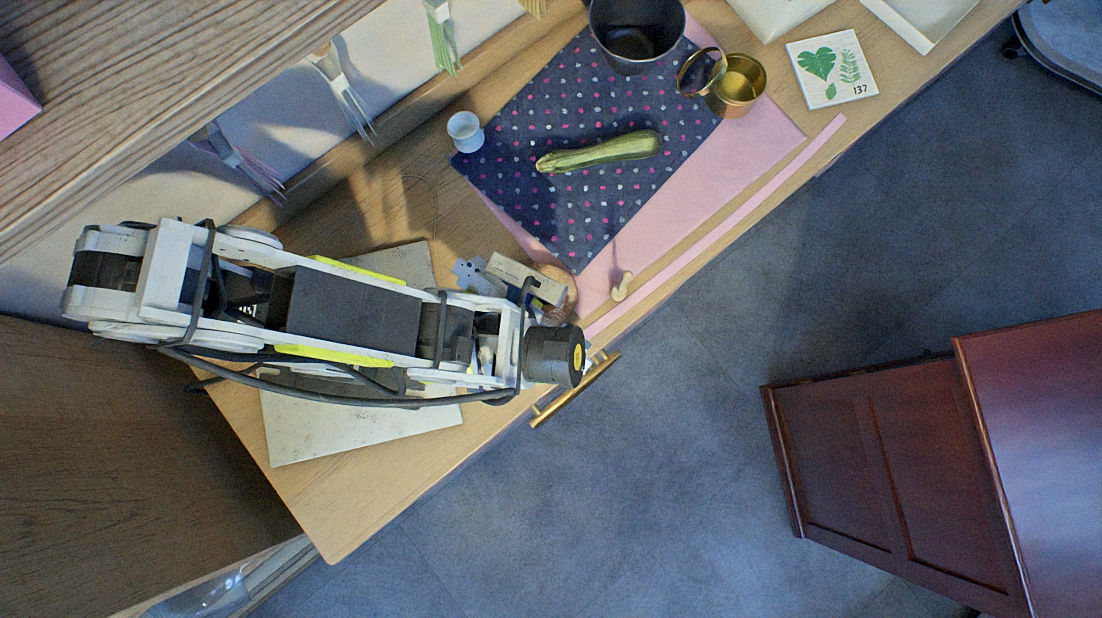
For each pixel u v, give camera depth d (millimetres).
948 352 1647
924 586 1051
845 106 907
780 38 927
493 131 886
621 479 1669
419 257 842
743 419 1705
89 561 513
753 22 913
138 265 415
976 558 905
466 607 1600
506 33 854
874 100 909
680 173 882
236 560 704
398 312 522
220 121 648
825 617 1608
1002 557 845
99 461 613
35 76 311
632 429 1695
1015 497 791
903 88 914
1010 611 845
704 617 1604
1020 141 1881
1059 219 1834
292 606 1593
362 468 797
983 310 1775
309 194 843
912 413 1010
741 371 1730
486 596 1606
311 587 1603
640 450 1685
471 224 863
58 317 721
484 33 841
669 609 1607
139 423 722
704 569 1627
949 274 1795
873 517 1195
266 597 1486
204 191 719
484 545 1631
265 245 434
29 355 628
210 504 737
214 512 733
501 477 1665
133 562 558
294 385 796
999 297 1783
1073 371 824
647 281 851
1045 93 1915
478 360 615
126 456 657
